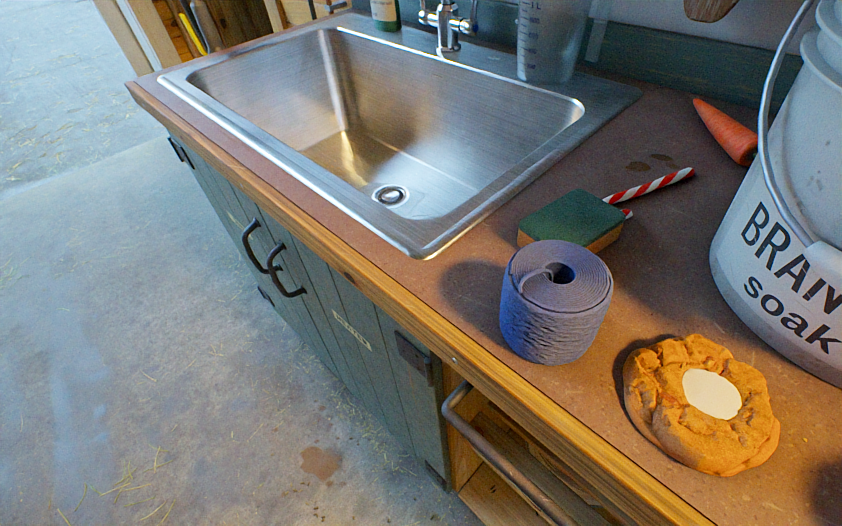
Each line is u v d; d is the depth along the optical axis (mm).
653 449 281
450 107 845
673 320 352
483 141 829
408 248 429
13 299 1656
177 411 1274
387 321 524
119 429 1245
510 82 709
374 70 959
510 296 301
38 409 1309
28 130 2733
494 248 427
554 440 308
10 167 2407
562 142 557
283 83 976
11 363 1439
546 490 637
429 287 395
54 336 1511
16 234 1954
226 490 1107
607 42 681
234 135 635
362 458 1142
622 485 271
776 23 533
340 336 811
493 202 474
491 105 765
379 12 902
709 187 474
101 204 2083
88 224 1973
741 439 261
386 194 928
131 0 1997
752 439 260
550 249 318
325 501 1073
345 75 1051
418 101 906
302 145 1089
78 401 1320
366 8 1054
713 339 337
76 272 1743
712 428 268
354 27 964
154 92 774
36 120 2842
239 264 1714
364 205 488
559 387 317
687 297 368
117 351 1446
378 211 478
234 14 2215
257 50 902
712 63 595
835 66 242
